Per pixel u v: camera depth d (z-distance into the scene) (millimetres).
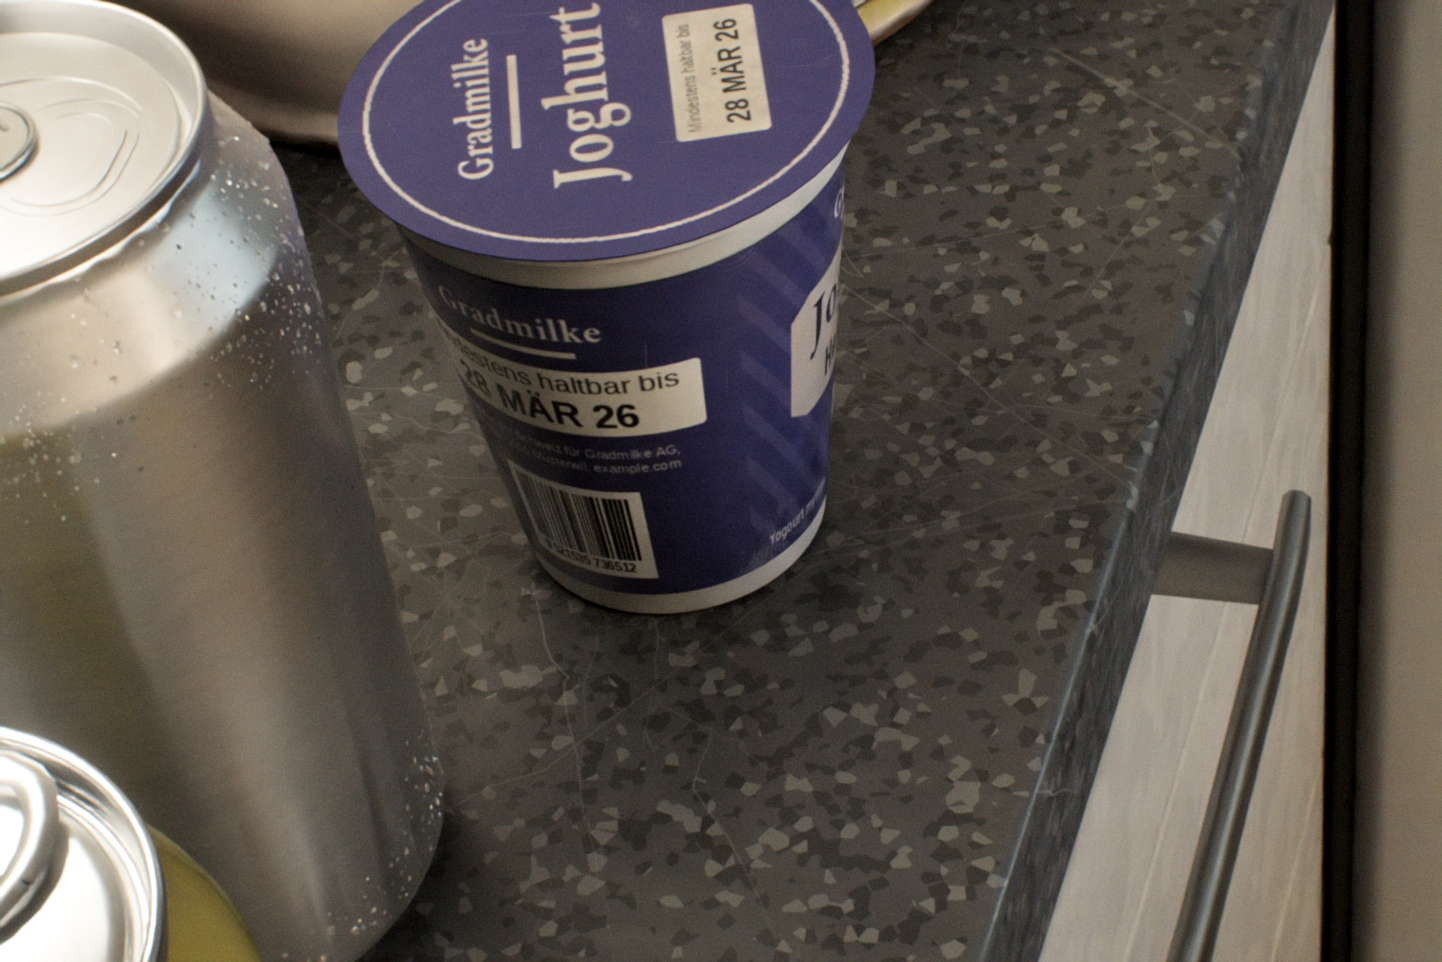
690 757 434
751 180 400
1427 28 753
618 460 427
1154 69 536
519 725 442
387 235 527
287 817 383
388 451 488
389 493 480
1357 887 974
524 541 469
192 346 339
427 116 418
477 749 440
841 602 452
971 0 557
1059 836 438
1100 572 451
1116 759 582
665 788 430
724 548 443
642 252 392
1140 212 508
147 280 336
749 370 420
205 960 278
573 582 455
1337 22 777
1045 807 426
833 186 415
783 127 407
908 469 471
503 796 433
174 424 341
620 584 448
